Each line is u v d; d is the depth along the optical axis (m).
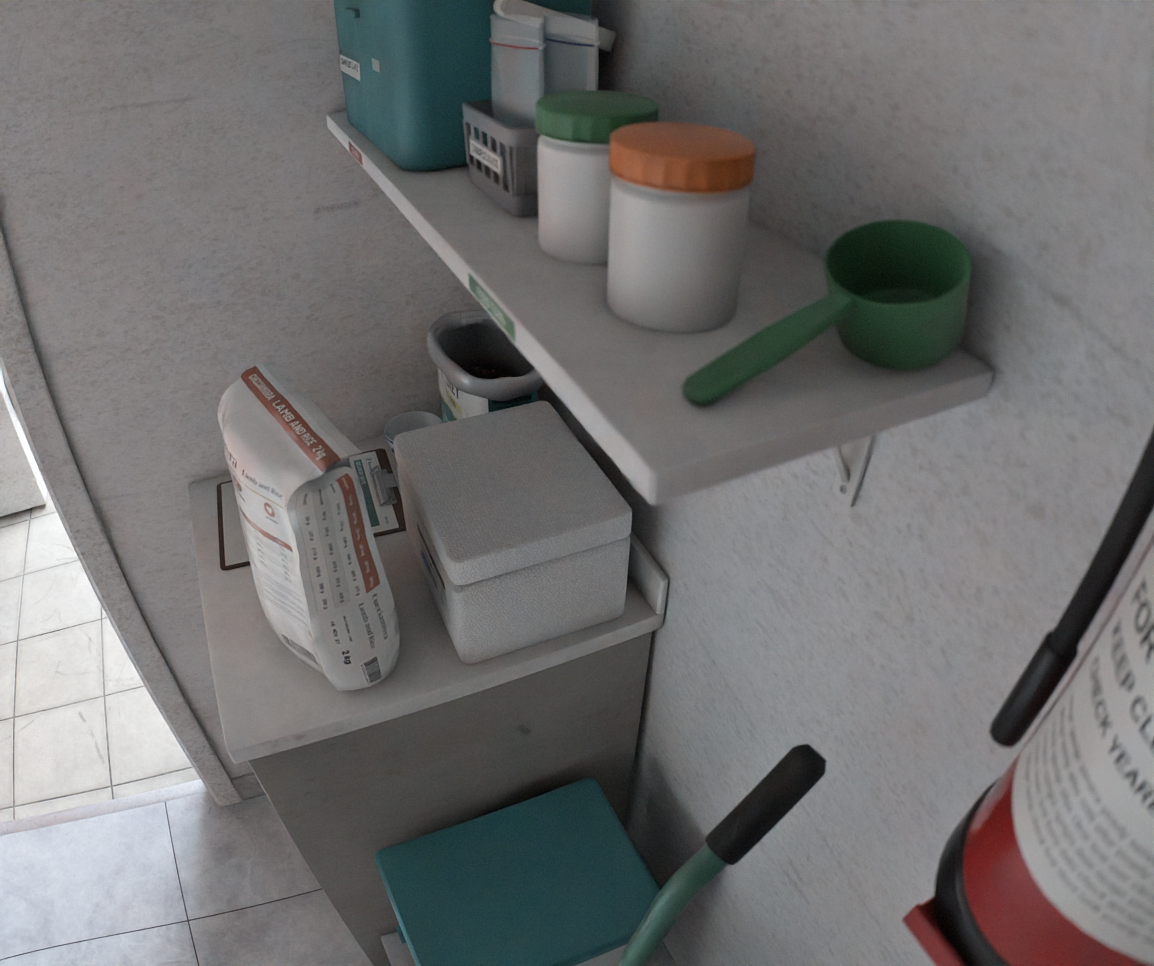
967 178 0.412
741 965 1.011
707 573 0.855
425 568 0.987
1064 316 0.375
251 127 0.930
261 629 0.949
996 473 0.454
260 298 1.071
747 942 0.974
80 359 0.995
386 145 0.740
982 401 0.452
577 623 0.943
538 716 1.009
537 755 1.066
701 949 1.153
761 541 0.739
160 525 1.200
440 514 0.870
